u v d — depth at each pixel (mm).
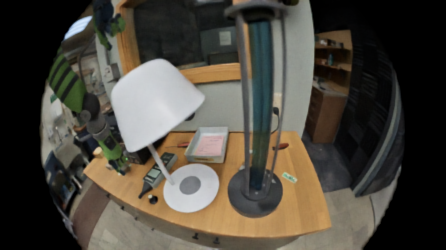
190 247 795
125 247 666
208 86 549
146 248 727
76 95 147
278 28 360
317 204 265
